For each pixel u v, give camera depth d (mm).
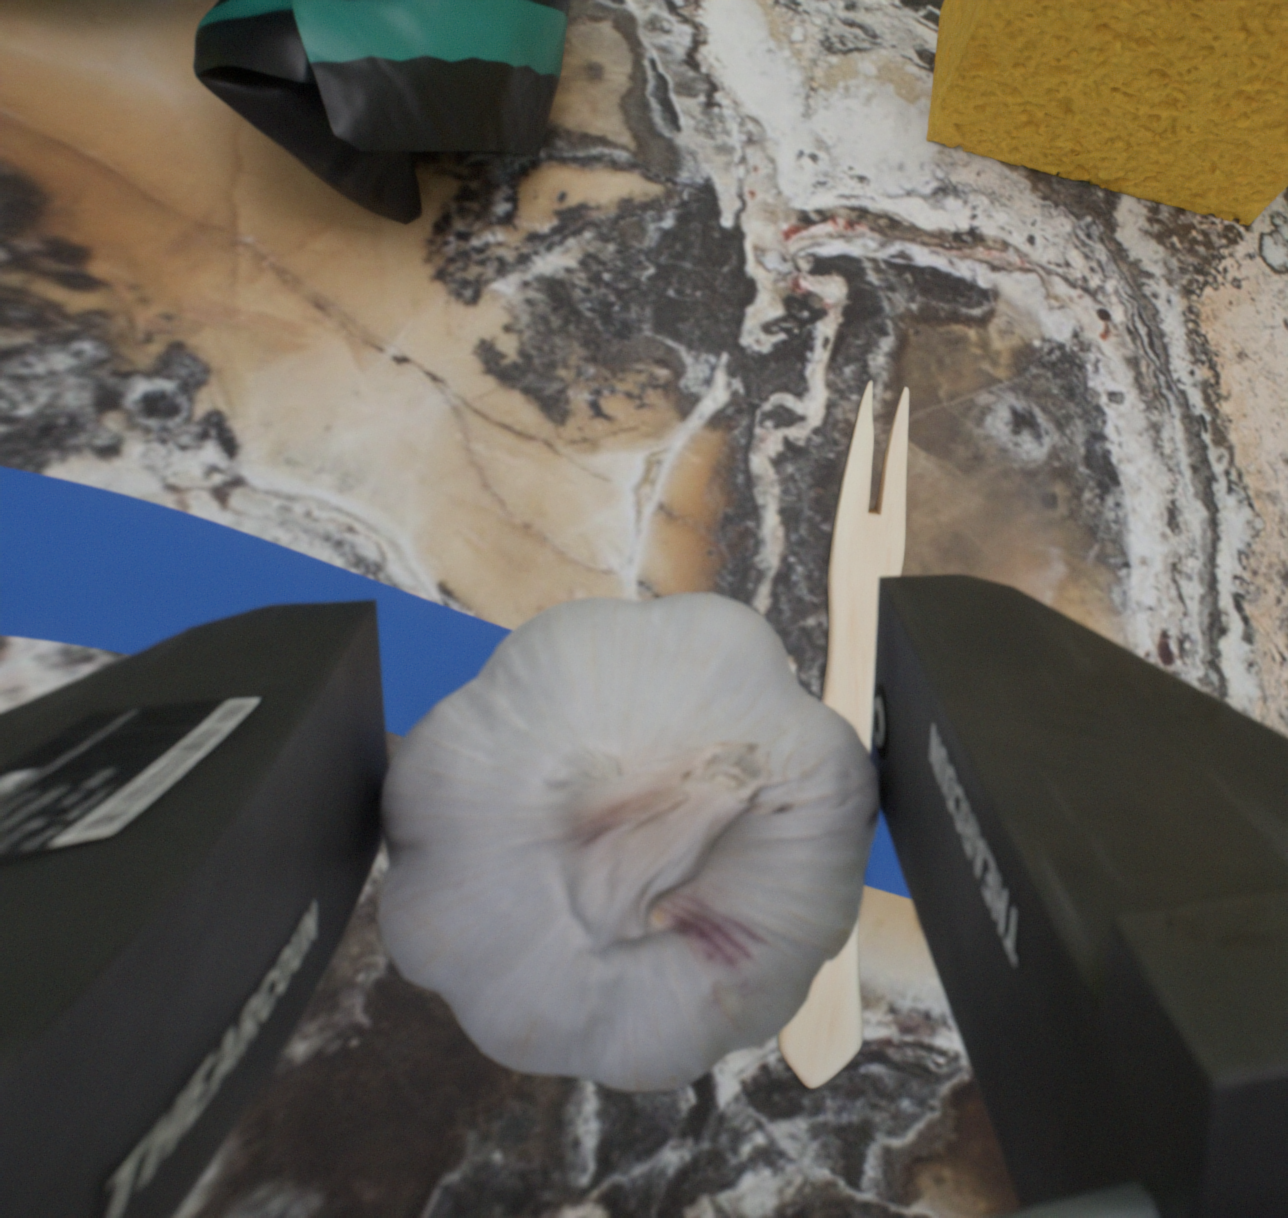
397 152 303
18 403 273
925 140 405
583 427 320
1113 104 382
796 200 376
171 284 294
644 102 369
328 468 291
